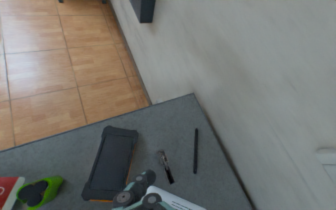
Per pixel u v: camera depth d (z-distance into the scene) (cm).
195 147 36.3
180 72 55.9
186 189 32.6
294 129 25.2
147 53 85.1
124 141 31.0
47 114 93.3
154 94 96.9
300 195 27.6
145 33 78.3
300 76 22.2
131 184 19.8
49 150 27.8
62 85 103.2
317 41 19.4
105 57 122.9
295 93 23.5
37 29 114.0
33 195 21.3
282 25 22.4
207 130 40.3
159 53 69.0
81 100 103.1
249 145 35.4
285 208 31.5
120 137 31.1
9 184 22.9
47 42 112.3
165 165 29.3
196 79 47.6
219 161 37.8
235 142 39.6
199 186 33.7
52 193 23.7
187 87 54.4
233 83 34.3
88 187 26.0
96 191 26.1
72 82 106.2
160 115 37.8
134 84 121.2
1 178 23.0
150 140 34.4
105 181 27.2
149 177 22.0
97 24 134.0
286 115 25.7
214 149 38.7
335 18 17.5
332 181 22.5
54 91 100.0
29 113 90.5
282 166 29.2
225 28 31.8
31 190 21.5
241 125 35.9
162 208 14.1
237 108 35.4
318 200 25.1
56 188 24.6
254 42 27.0
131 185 19.6
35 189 21.6
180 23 46.5
